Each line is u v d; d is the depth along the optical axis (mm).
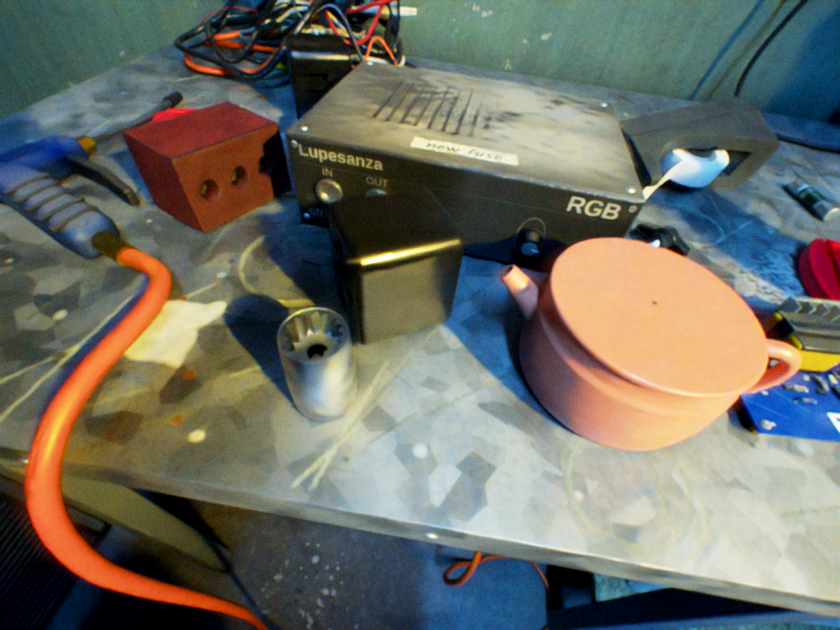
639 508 163
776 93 523
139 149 226
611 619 578
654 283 174
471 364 204
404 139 226
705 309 165
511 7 495
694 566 151
